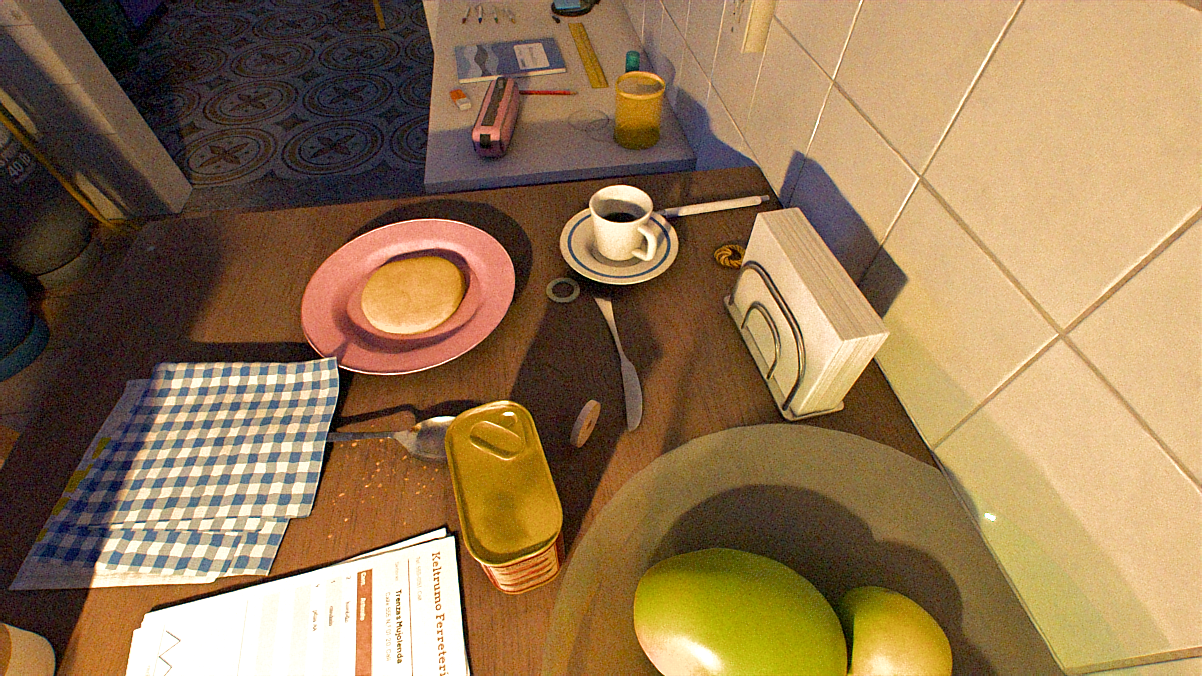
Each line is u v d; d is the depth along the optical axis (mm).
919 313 412
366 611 344
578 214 579
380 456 416
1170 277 246
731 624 270
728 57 717
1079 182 282
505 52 1130
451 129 956
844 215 495
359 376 464
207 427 424
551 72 1084
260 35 2659
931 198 386
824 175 520
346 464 412
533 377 462
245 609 345
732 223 591
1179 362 246
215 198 1825
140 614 347
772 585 284
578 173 883
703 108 835
